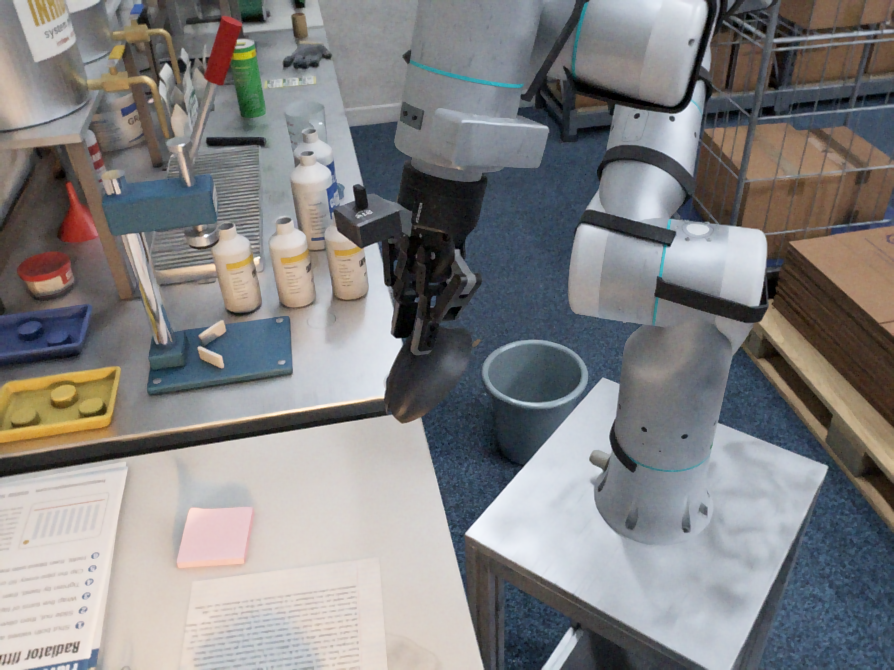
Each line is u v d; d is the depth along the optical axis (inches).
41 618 33.60
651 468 38.85
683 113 35.86
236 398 45.04
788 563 48.27
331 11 155.68
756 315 32.50
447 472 88.05
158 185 41.45
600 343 105.66
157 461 41.26
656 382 35.83
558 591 39.38
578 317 110.58
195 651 32.40
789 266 97.06
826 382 89.12
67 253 59.02
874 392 85.17
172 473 40.53
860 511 81.50
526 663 69.51
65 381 45.91
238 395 45.24
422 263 27.87
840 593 73.91
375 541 36.57
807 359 92.48
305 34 100.85
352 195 64.86
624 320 35.13
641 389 36.66
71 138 46.65
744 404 95.06
